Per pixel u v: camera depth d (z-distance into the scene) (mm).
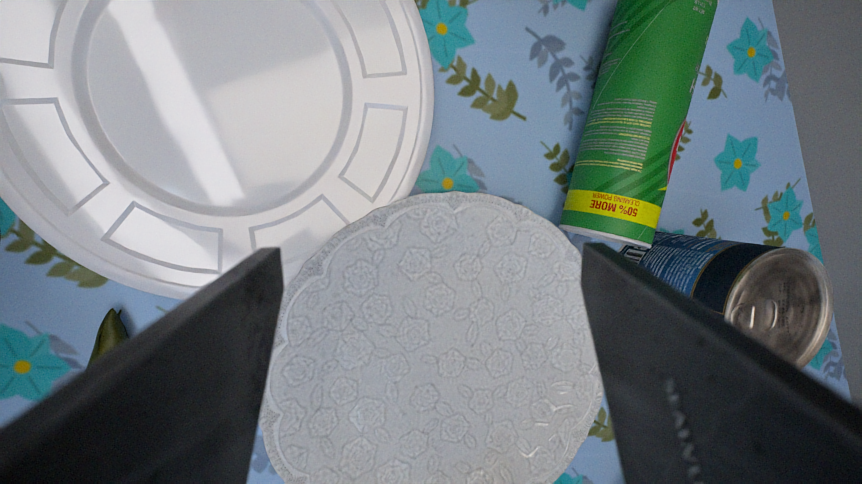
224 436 75
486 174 348
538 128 355
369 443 339
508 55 341
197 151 286
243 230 294
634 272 80
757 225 423
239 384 81
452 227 324
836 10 491
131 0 266
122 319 295
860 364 622
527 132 353
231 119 289
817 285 300
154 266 280
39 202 259
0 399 283
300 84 297
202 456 67
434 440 353
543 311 362
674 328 64
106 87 269
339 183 306
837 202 566
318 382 319
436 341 342
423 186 336
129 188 274
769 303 292
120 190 273
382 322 329
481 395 359
